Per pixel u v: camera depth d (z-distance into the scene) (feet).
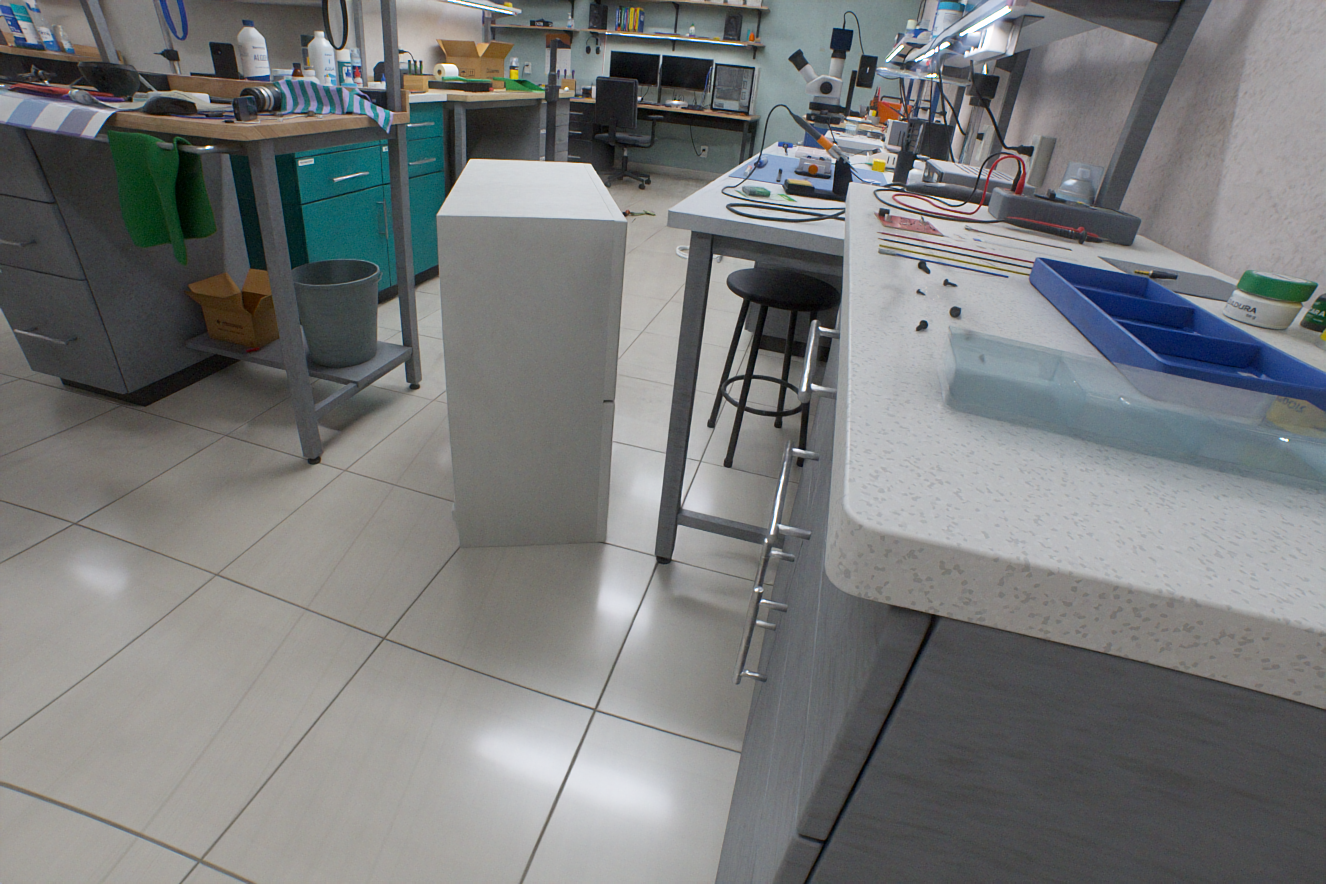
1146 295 1.620
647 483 5.867
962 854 0.871
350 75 8.095
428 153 9.205
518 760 3.400
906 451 0.804
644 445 6.435
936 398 0.954
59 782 3.002
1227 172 2.447
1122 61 3.613
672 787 3.352
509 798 3.202
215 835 2.857
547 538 4.972
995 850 0.848
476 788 3.228
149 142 4.040
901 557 0.665
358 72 8.262
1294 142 2.141
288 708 3.485
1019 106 5.672
